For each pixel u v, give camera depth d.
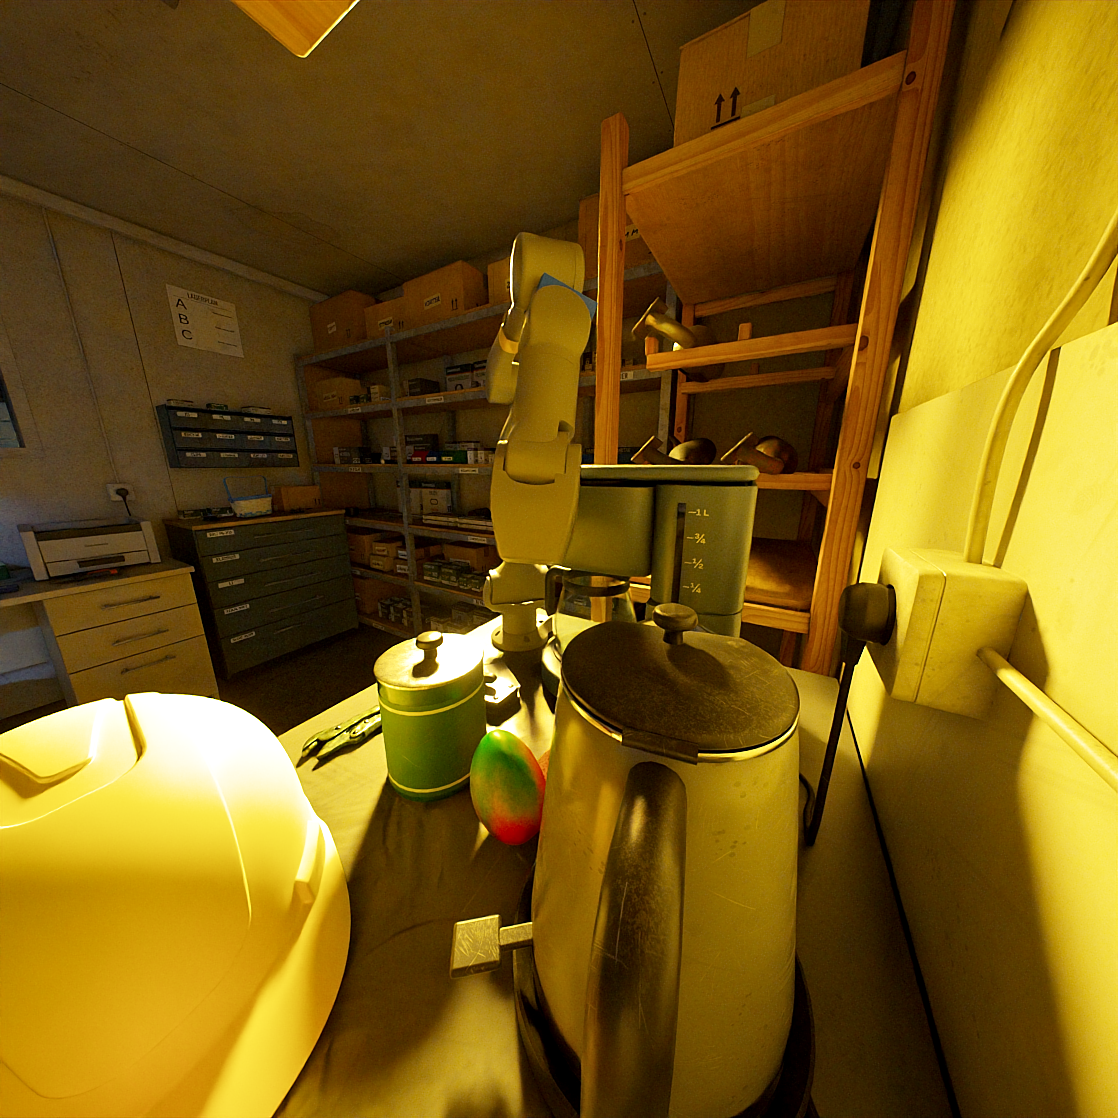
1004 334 0.268
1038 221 0.246
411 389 2.322
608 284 0.681
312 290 2.540
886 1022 0.216
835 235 0.831
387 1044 0.208
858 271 1.052
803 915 0.267
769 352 0.710
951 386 0.345
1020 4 0.311
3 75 1.139
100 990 0.156
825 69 0.537
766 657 0.197
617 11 0.980
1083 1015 0.131
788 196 0.710
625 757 0.152
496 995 0.227
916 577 0.210
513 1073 0.198
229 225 1.857
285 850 0.239
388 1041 0.209
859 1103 0.189
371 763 0.403
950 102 0.456
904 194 0.473
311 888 0.251
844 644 0.264
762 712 0.153
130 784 0.192
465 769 0.365
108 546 1.646
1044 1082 0.143
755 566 0.879
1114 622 0.139
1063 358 0.184
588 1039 0.093
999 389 0.237
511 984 0.232
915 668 0.216
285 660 2.315
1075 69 0.229
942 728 0.250
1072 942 0.139
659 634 0.216
